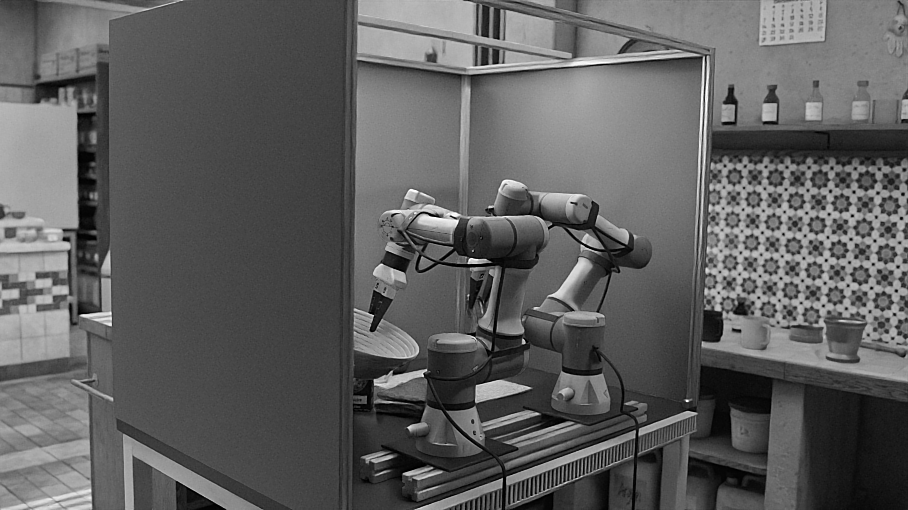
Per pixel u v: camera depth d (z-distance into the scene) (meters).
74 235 6.819
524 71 2.403
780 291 3.065
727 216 3.194
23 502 3.264
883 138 2.803
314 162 1.294
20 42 8.277
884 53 2.785
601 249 1.859
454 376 1.530
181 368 1.626
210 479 1.583
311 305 1.317
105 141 6.818
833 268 2.928
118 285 1.808
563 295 1.954
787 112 3.027
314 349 1.318
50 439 4.016
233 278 1.475
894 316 2.794
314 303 1.311
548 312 1.934
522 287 1.603
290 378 1.368
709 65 1.985
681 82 2.061
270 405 1.413
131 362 1.783
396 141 2.388
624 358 2.217
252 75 1.402
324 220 1.283
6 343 5.033
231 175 1.463
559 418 1.887
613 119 2.204
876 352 2.665
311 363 1.325
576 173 2.295
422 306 2.512
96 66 6.726
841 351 2.507
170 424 1.672
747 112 3.132
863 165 2.840
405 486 1.450
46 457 3.778
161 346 1.681
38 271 5.144
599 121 2.234
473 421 1.550
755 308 3.135
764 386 3.139
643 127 2.142
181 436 1.642
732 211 3.179
